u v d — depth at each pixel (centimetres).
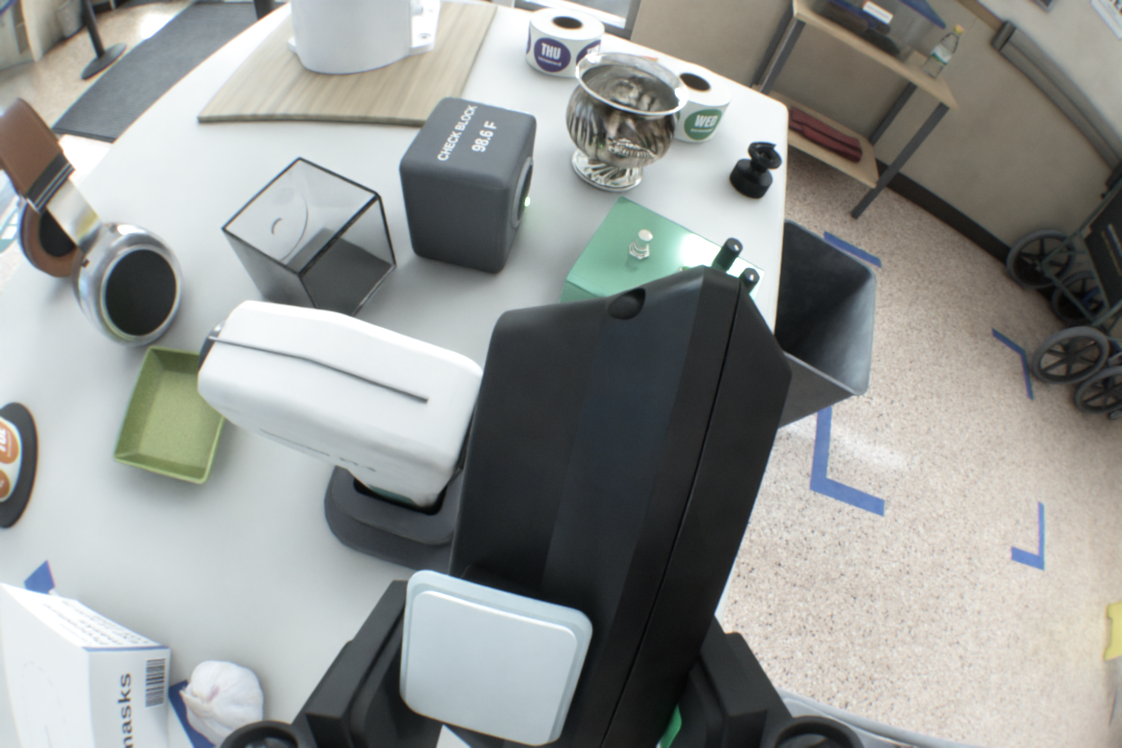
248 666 21.2
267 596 23.3
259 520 25.0
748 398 5.1
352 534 25.2
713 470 5.1
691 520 5.2
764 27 148.3
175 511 23.8
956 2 105.7
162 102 39.0
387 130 40.8
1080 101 100.5
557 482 5.9
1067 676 97.2
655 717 5.7
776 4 138.8
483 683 5.3
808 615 99.4
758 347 5.0
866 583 104.9
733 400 5.1
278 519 25.4
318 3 35.9
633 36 169.6
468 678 5.3
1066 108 107.6
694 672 5.6
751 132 51.0
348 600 24.3
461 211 29.6
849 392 82.2
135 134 36.3
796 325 122.1
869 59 141.7
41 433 22.6
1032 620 106.2
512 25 53.3
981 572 111.3
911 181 176.4
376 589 24.9
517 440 6.0
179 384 26.8
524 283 35.7
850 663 95.2
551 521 6.0
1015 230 168.0
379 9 38.9
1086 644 103.8
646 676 5.5
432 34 46.8
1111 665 99.5
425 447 13.3
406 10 41.0
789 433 119.7
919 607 103.9
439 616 5.2
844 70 150.0
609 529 5.3
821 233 158.0
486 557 6.3
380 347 14.0
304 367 13.1
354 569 25.1
